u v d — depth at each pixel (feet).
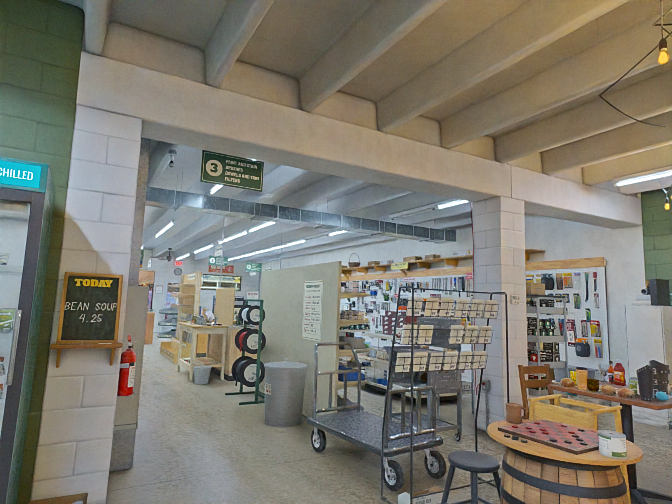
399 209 26.249
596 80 10.928
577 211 18.826
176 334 36.277
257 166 14.613
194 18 10.438
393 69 12.318
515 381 16.043
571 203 18.647
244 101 11.955
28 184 7.308
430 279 33.171
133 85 10.625
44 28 9.851
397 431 12.259
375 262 38.824
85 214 9.885
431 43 11.073
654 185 19.543
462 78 11.071
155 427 15.300
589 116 13.792
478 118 14.098
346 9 9.919
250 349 20.102
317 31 10.739
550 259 25.004
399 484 10.460
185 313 34.973
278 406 15.882
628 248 21.541
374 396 21.645
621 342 21.444
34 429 9.109
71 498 9.015
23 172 7.291
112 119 10.333
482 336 11.459
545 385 13.626
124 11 10.308
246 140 11.882
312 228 36.167
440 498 9.955
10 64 9.488
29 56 9.668
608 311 22.074
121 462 11.508
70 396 9.449
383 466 10.926
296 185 24.653
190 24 10.668
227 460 12.334
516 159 17.458
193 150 19.519
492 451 13.956
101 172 10.117
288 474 11.466
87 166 9.993
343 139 13.397
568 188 18.641
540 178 17.810
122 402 11.634
